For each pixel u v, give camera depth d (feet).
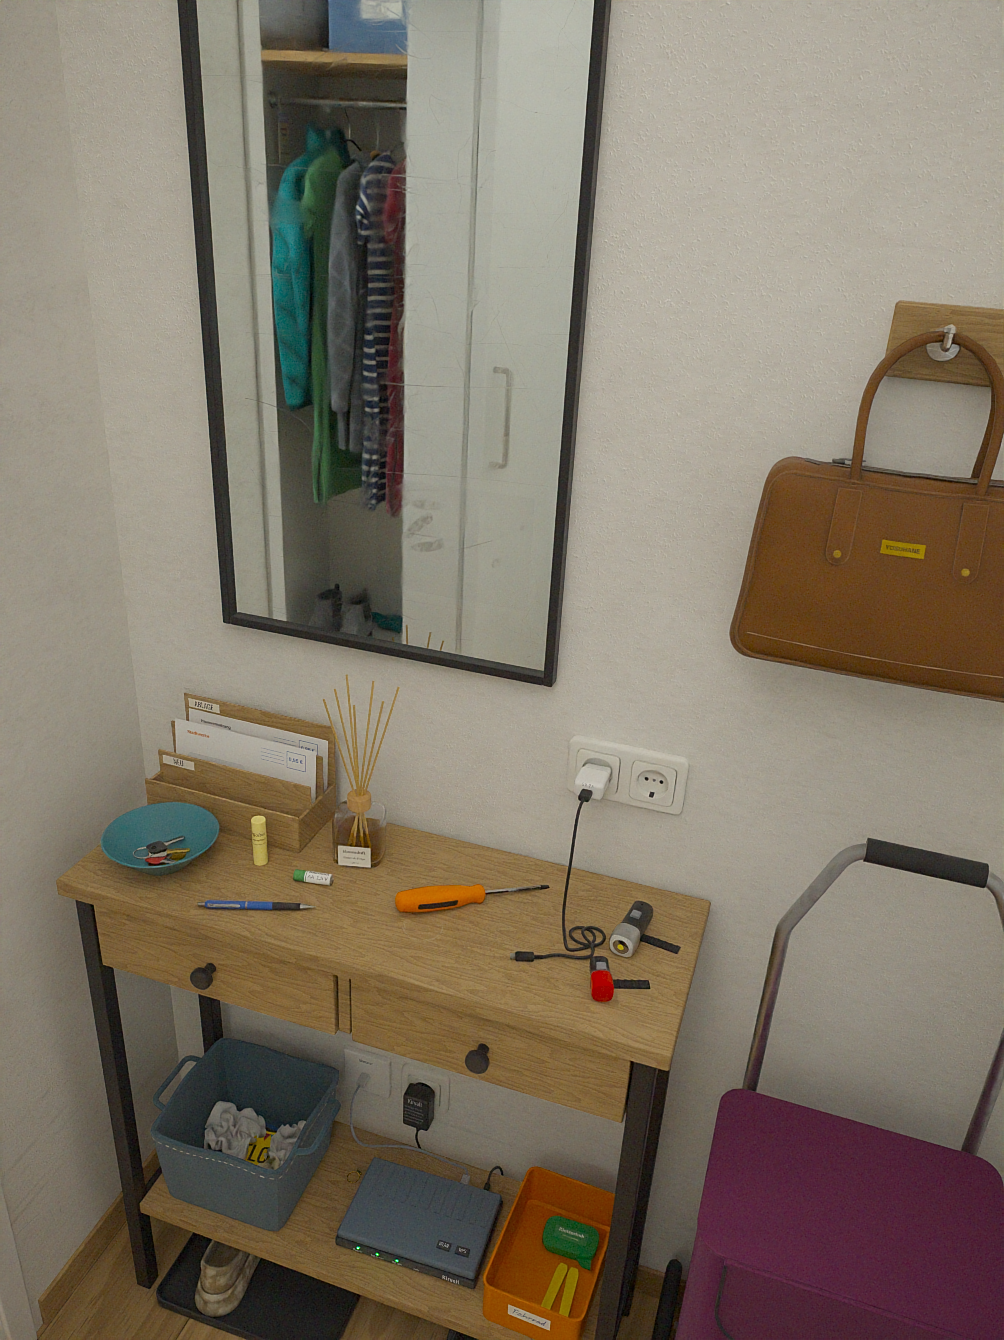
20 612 4.155
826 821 4.091
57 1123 5.021
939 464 3.436
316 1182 5.276
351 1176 5.318
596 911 4.254
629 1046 3.621
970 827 3.911
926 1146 4.038
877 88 3.075
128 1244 5.613
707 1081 4.821
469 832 4.679
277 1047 5.701
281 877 4.342
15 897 4.438
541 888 4.353
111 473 4.513
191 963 4.245
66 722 4.543
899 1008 4.330
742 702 4.002
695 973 4.593
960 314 3.196
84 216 4.062
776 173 3.247
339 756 4.741
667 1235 5.318
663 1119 5.005
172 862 4.331
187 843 4.477
